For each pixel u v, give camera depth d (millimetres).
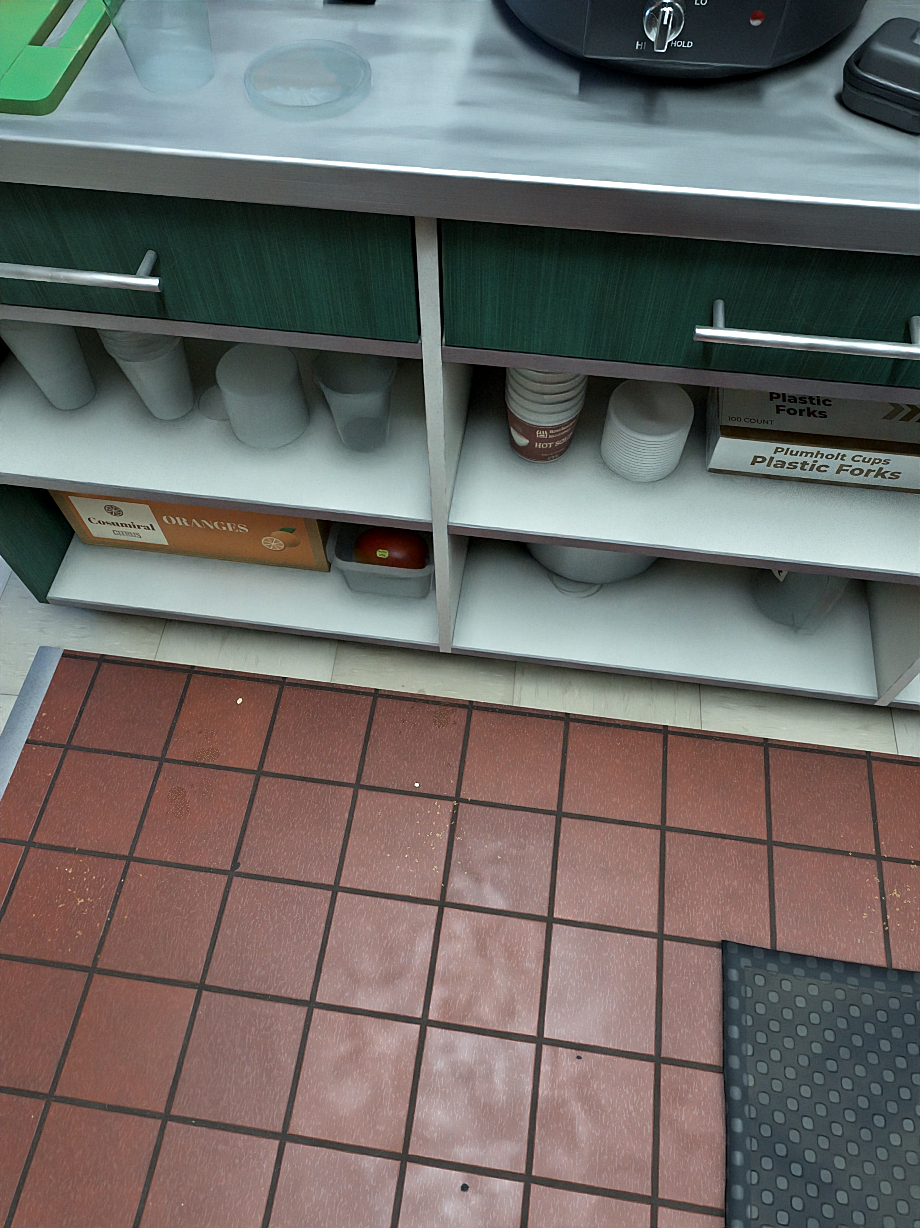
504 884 1290
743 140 661
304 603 1398
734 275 718
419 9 762
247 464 1129
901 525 1067
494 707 1433
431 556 1441
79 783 1377
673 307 753
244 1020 1203
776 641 1353
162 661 1483
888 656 1284
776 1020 1187
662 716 1421
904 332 742
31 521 1345
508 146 661
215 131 676
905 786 1357
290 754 1396
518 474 1115
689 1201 1093
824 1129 1123
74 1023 1204
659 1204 1092
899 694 1305
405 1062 1174
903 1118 1129
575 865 1302
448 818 1340
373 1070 1170
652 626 1369
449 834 1328
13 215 771
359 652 1487
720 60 651
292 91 702
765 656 1340
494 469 1120
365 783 1370
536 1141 1127
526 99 692
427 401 897
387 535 1362
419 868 1303
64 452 1143
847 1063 1160
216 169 672
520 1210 1091
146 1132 1138
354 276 773
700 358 796
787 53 671
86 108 693
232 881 1297
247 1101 1154
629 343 793
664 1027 1191
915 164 643
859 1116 1130
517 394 1027
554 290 756
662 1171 1109
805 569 1051
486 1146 1125
